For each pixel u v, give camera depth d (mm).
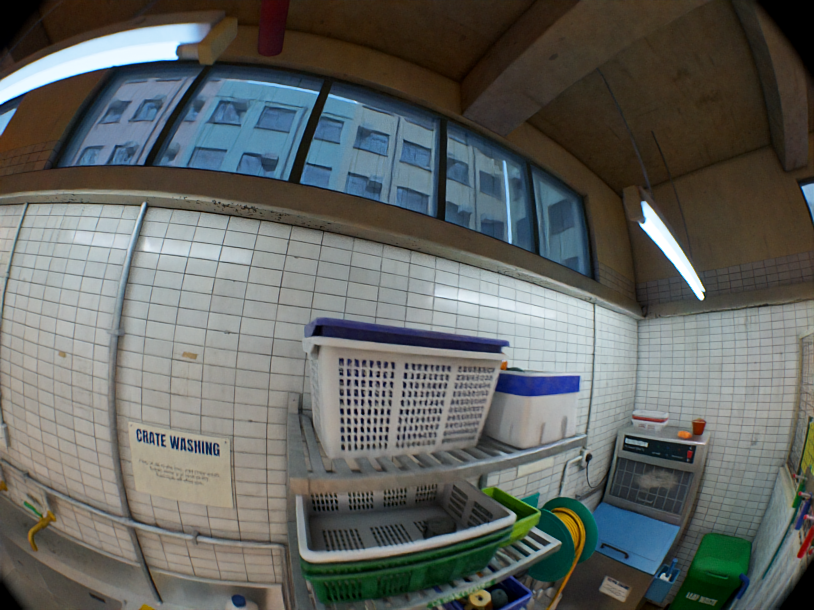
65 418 408
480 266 1021
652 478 1040
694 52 365
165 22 149
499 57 818
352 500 699
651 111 882
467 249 927
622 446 1297
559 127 1301
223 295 684
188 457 586
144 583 383
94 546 336
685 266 766
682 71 517
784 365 515
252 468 663
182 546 515
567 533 736
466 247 926
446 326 952
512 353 1065
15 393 290
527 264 1045
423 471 428
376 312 858
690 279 779
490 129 1166
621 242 1662
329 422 443
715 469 824
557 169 1384
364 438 466
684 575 629
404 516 701
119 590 304
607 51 529
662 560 618
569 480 1198
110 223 532
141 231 583
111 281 535
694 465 809
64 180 383
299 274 775
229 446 642
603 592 777
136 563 404
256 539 625
